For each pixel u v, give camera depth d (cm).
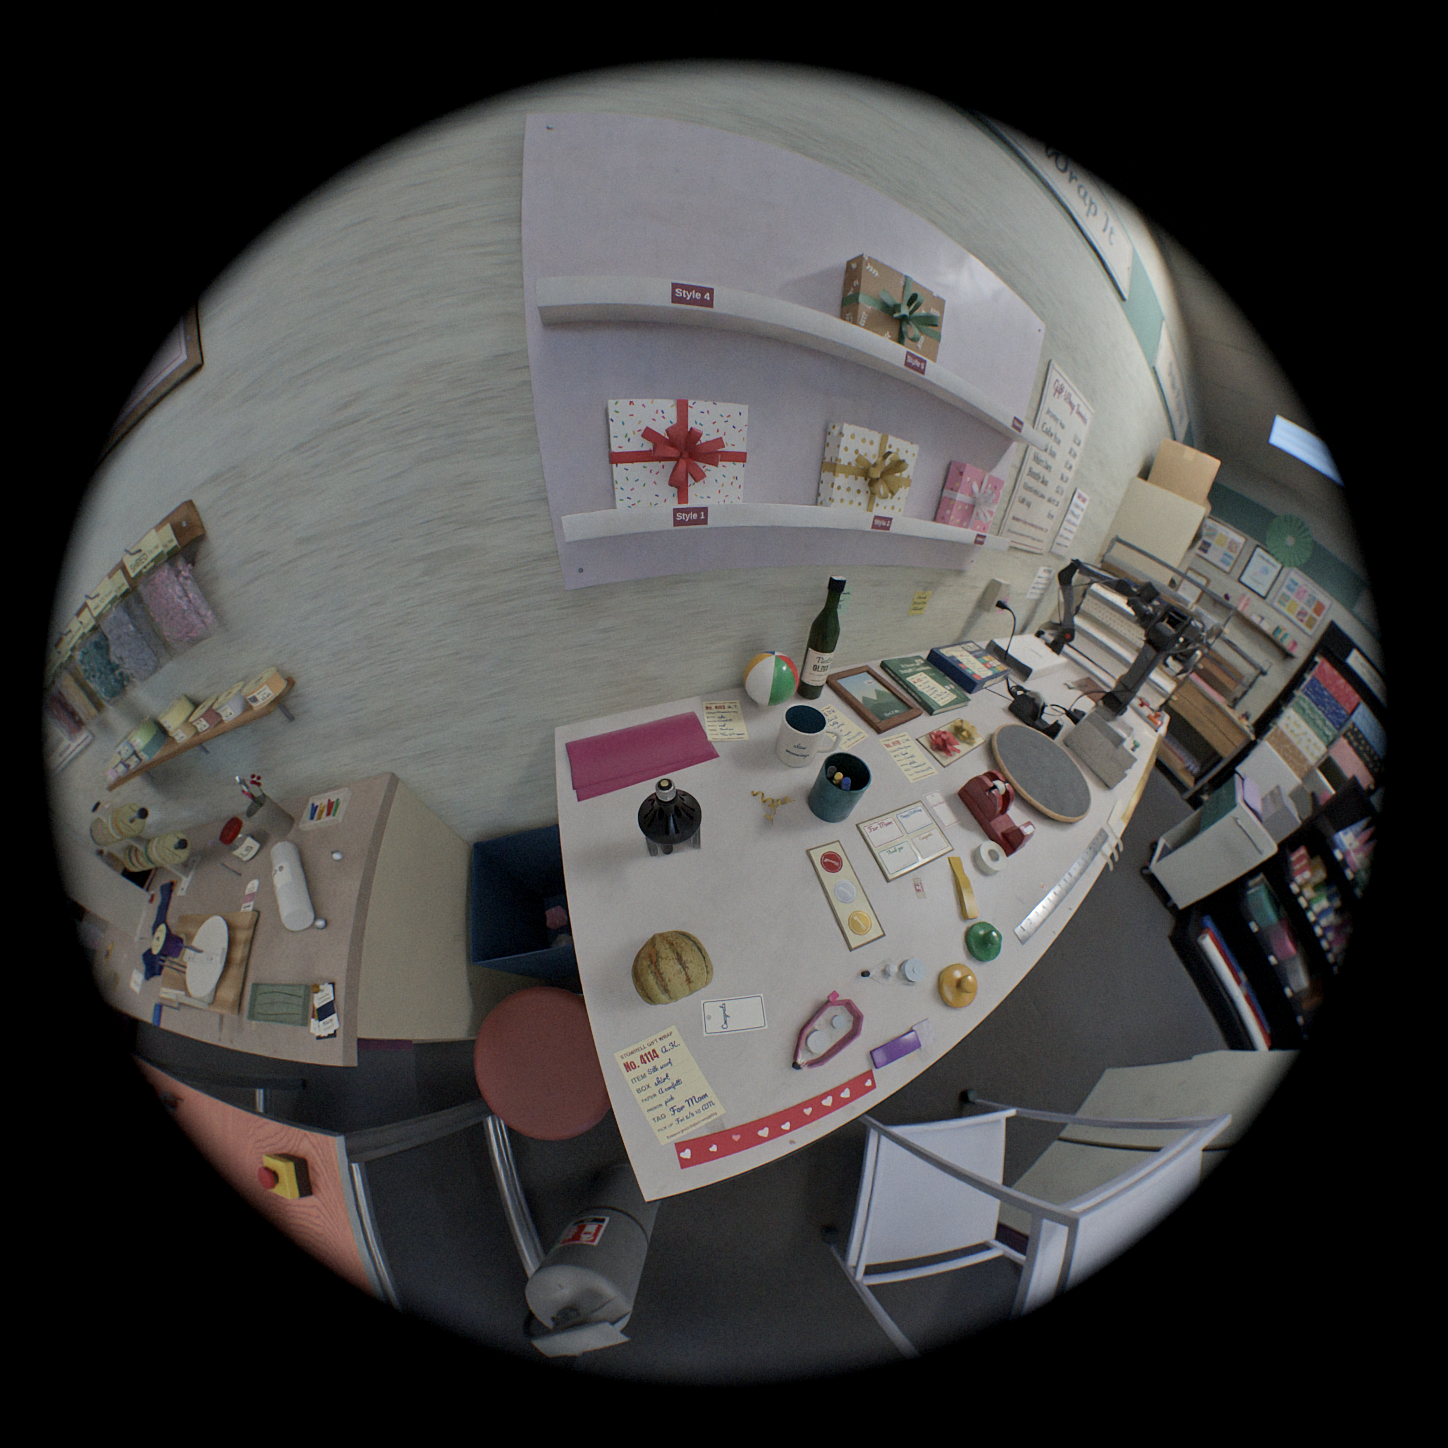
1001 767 58.8
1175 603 65.4
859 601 73.7
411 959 43.2
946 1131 46.0
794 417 39.9
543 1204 37.9
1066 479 62.7
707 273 21.9
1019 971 32.2
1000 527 70.1
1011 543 75.7
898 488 46.2
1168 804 142.7
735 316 23.0
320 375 13.4
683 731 66.4
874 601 75.3
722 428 35.5
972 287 23.4
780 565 59.0
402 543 33.5
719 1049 29.5
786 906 43.1
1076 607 112.0
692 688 74.6
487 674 53.4
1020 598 99.7
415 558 35.8
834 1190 45.8
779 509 42.9
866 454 43.1
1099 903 104.7
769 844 50.3
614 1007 32.4
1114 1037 56.8
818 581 65.8
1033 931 36.0
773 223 16.9
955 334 31.1
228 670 26.3
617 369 29.0
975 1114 55.9
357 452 22.6
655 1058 28.3
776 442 42.3
